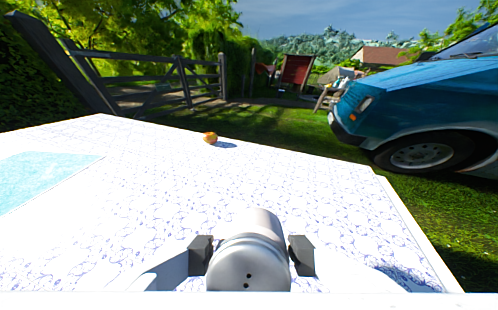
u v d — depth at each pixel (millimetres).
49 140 479
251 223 91
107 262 208
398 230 284
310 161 479
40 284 184
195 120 2530
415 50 17734
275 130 2400
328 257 60
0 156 392
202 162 433
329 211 312
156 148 482
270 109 3548
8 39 1025
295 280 205
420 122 1115
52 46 1158
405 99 1065
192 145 516
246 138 2058
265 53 6077
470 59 1072
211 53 3331
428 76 1050
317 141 2115
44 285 183
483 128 1001
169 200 307
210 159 449
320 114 3484
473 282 752
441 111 1023
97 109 1568
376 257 239
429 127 1114
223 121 2599
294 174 414
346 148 1980
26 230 237
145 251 223
